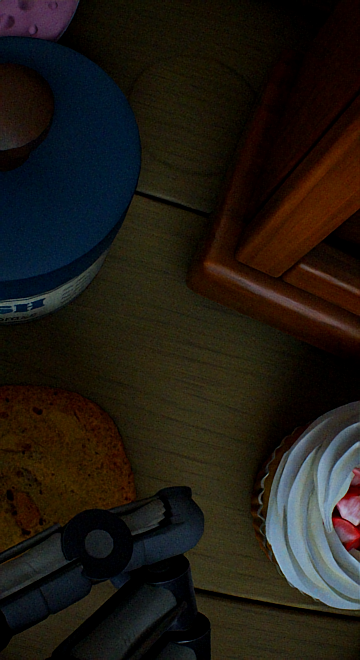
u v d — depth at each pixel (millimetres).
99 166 195
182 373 247
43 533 136
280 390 253
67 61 200
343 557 201
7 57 196
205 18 282
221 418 246
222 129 271
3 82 165
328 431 212
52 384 236
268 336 256
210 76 275
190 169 264
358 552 205
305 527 199
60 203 190
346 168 152
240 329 255
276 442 249
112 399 239
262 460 246
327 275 209
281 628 234
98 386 239
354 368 261
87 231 190
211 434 244
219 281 224
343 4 204
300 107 204
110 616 133
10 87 165
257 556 238
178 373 246
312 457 207
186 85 272
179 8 280
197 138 268
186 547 142
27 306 215
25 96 166
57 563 129
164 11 278
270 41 286
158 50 273
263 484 218
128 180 196
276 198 187
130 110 201
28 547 134
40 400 228
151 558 139
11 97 165
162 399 243
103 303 246
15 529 216
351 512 200
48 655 215
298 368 256
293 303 225
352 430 204
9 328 236
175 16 279
